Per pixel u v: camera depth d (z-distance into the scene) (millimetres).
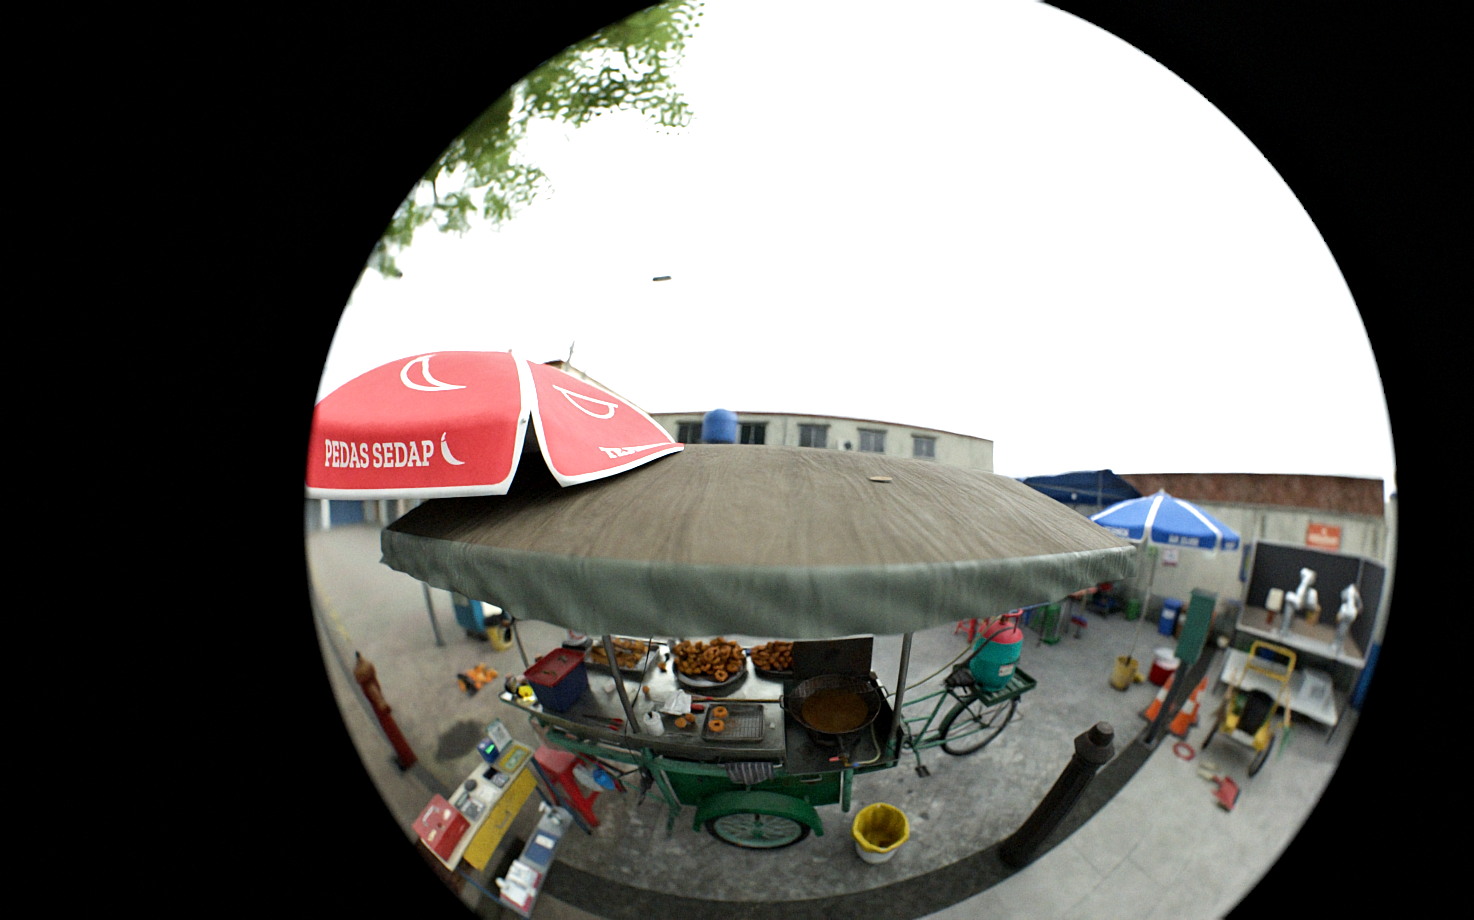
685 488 666
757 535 519
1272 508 1143
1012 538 646
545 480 613
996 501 897
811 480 836
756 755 840
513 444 352
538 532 377
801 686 1277
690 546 448
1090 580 611
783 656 1488
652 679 1130
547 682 638
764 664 1427
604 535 426
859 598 449
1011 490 1136
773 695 1215
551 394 525
